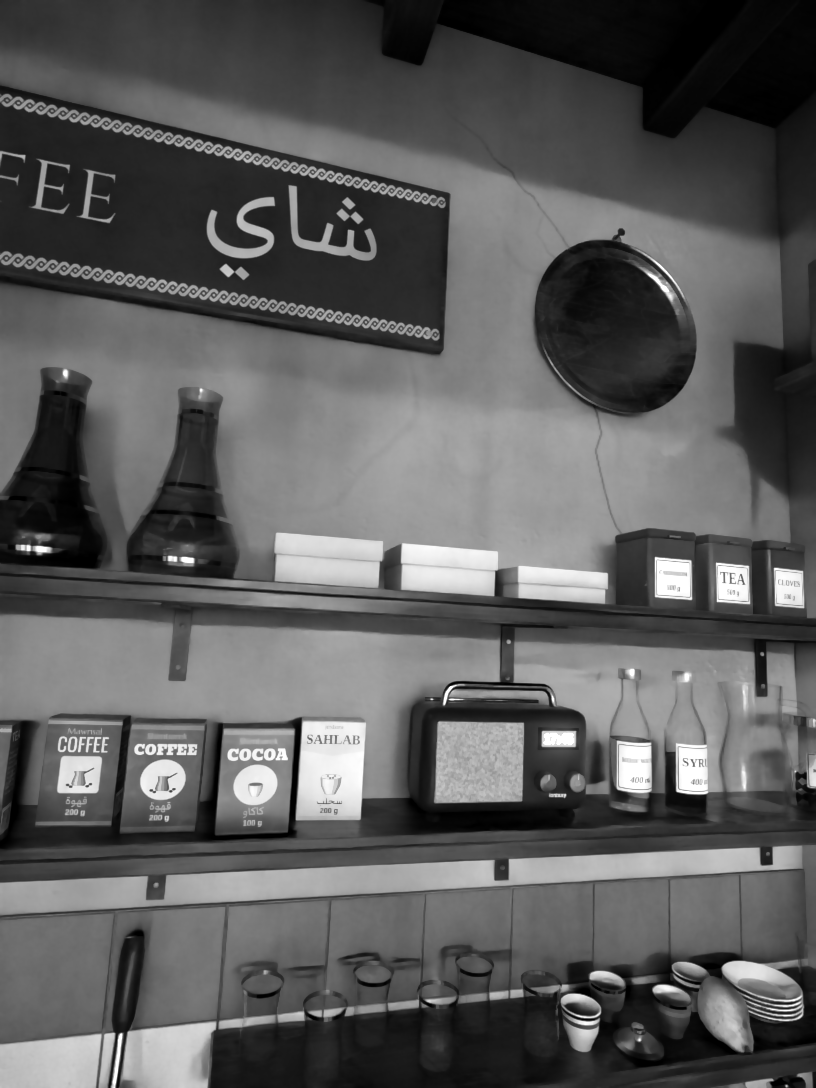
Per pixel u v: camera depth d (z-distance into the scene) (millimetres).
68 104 935
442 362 1071
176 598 712
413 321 1039
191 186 968
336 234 1022
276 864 705
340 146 1071
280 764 763
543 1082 776
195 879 872
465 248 1110
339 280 1014
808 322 1221
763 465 1225
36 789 835
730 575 982
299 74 1067
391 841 741
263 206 995
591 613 849
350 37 1102
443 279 1064
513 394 1099
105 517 899
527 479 1086
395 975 915
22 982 795
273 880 898
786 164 1307
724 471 1199
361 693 964
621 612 862
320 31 1088
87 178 928
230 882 883
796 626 936
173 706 892
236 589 732
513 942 967
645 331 1184
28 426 888
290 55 1067
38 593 676
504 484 1073
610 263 1185
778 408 1253
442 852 755
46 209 907
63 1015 802
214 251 965
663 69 1194
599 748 1058
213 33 1035
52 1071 791
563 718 901
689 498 1170
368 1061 797
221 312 959
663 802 1009
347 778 838
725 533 1181
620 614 862
